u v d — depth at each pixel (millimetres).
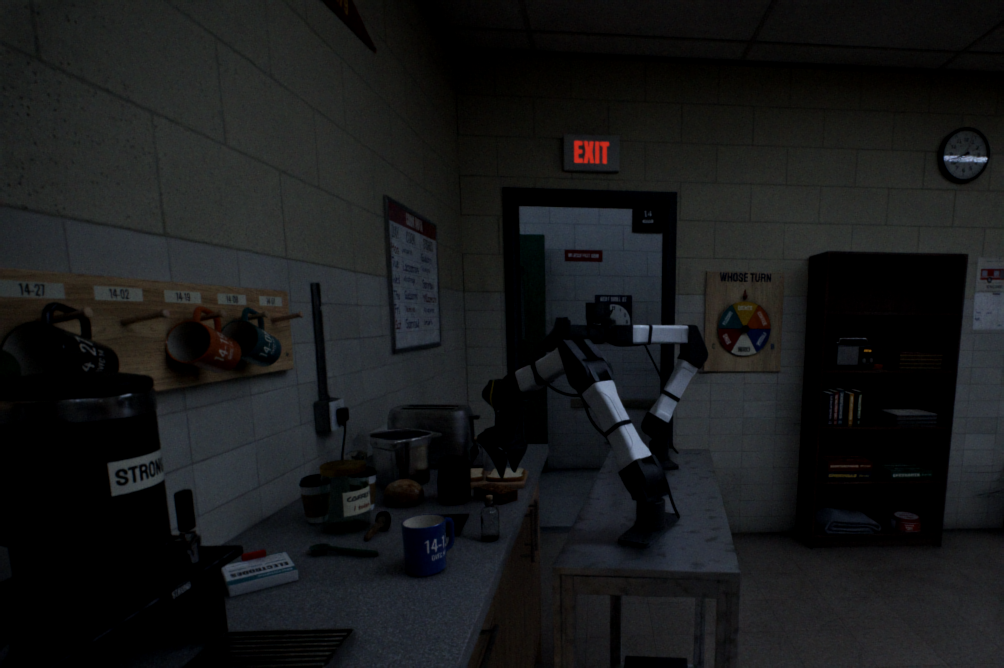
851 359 3559
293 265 1588
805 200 3639
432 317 2863
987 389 3925
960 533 3979
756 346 3719
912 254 3436
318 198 1731
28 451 646
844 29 3081
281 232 1530
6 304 797
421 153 2732
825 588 3145
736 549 3664
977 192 3714
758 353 3744
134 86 1048
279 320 1440
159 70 1108
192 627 888
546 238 5233
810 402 3679
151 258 1086
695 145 3538
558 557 1129
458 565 1182
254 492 1406
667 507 1434
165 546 737
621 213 5249
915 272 3740
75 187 930
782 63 3488
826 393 3599
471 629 942
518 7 2897
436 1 2850
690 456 1964
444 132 3132
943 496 3692
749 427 3839
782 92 3530
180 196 1163
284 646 850
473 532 1363
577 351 1311
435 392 2949
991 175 3705
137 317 987
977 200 3722
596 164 3468
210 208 1252
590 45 3293
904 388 3856
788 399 3829
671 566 1094
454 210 3355
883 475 3744
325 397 1728
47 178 883
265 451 1453
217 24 1276
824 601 3000
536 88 3421
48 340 839
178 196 1157
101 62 979
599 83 3443
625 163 3524
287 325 1511
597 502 1467
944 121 3630
